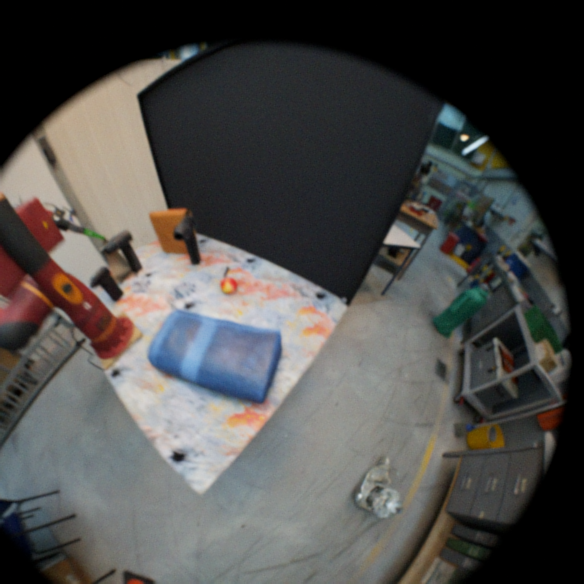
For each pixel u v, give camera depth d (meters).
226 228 0.836
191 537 0.792
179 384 0.546
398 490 0.891
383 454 1.039
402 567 0.557
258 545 0.781
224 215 0.769
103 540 0.673
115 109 0.551
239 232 0.806
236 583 0.626
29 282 0.267
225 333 0.523
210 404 0.517
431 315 1.694
